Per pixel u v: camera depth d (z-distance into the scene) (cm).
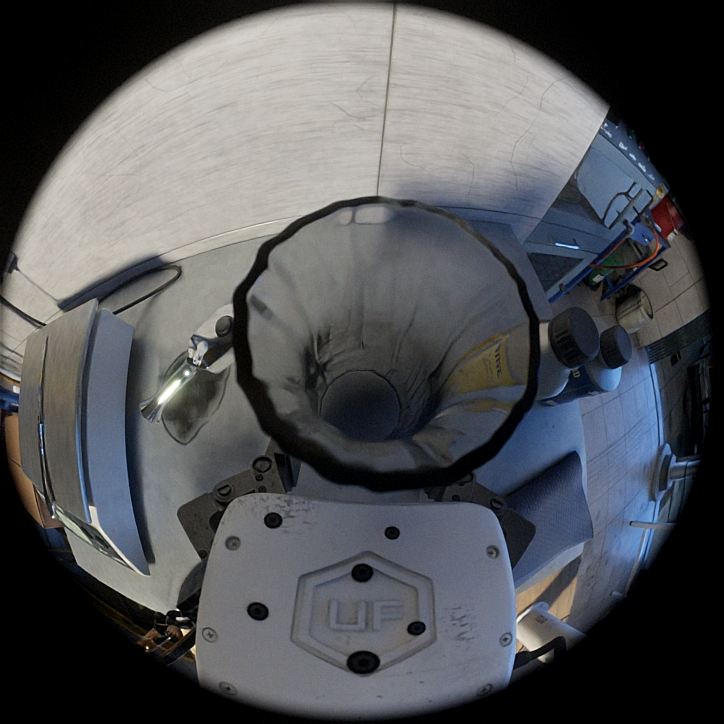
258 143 17.6
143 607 70.4
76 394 14.4
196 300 27.7
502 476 22.4
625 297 127.6
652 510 76.6
